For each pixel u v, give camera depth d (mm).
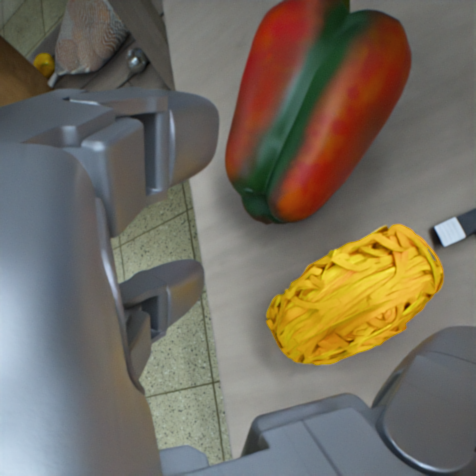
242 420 228
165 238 1203
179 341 1158
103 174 72
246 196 185
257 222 227
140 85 945
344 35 141
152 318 146
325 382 201
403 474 52
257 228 226
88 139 69
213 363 1089
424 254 141
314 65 145
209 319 1102
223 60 244
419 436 56
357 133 153
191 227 1149
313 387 205
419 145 181
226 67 242
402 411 60
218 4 248
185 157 104
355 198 196
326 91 144
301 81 147
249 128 161
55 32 1149
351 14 143
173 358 1169
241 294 231
